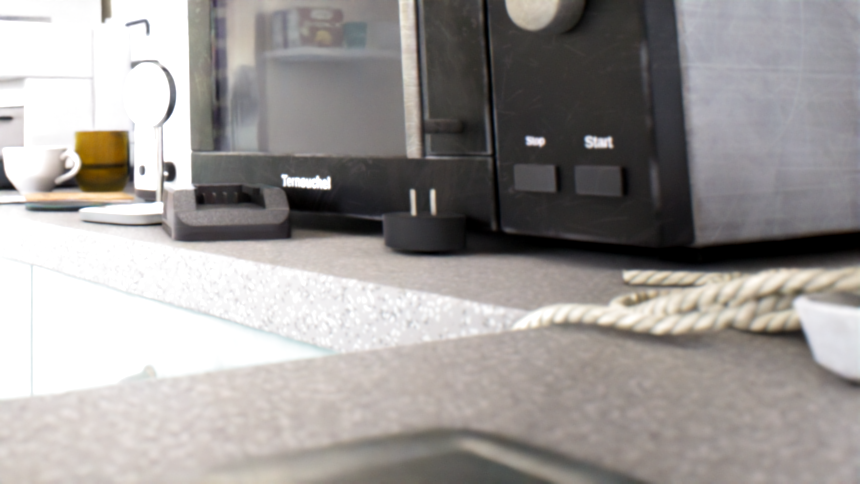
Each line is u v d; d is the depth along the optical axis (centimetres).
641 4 56.1
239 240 74.3
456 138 67.5
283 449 25.0
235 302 63.2
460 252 65.4
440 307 48.0
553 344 37.0
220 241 73.8
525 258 62.0
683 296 36.3
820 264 57.7
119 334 85.2
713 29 58.4
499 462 23.1
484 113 65.5
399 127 73.5
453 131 66.8
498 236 75.1
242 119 91.5
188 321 75.5
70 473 23.4
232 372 33.2
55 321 97.0
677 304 36.5
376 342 51.7
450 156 68.1
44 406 29.3
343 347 53.9
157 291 71.9
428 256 63.5
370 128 76.3
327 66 81.1
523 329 39.8
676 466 23.4
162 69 93.3
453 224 63.5
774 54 60.8
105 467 23.8
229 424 27.3
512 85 63.6
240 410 28.6
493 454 23.6
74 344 92.9
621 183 56.1
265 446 25.3
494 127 65.4
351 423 27.2
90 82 154.1
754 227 57.9
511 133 63.5
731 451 24.5
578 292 48.7
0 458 24.6
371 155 75.0
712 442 25.2
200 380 32.2
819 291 33.9
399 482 21.9
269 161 86.1
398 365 33.9
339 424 27.1
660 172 54.9
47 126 150.0
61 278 96.2
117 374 85.1
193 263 67.8
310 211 80.9
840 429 26.2
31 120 149.0
